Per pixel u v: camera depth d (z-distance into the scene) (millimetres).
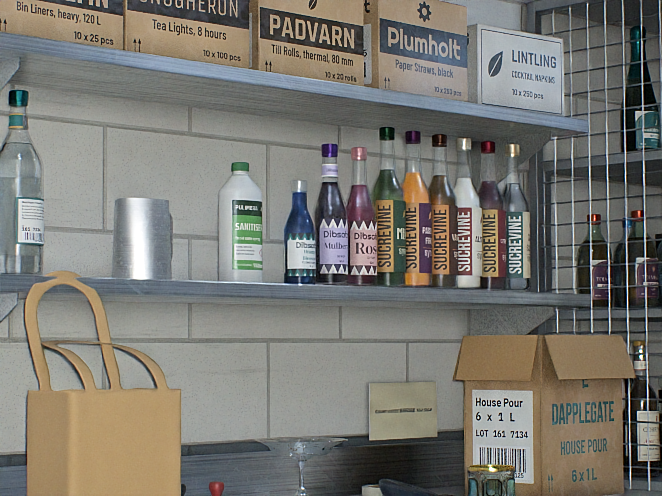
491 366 3264
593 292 3802
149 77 2820
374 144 3508
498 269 3444
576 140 3990
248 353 3237
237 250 2968
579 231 3977
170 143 3130
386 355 3501
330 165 3135
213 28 2897
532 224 3824
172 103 3116
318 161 3394
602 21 4085
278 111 3225
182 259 3136
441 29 3312
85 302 2978
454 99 3330
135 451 2469
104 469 2430
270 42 2990
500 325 3615
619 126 4109
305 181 3080
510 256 3498
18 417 2869
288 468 3263
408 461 3497
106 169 3025
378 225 3224
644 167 3612
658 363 4171
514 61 3463
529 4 3859
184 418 3120
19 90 2715
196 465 3104
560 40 3561
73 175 2974
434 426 3580
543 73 3520
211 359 3172
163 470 2505
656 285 3579
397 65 3212
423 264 3276
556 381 3245
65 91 2971
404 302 3163
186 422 3123
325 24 3088
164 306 3100
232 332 3212
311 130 3384
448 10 3330
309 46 3056
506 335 3266
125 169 3054
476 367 3288
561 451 3246
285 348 3306
